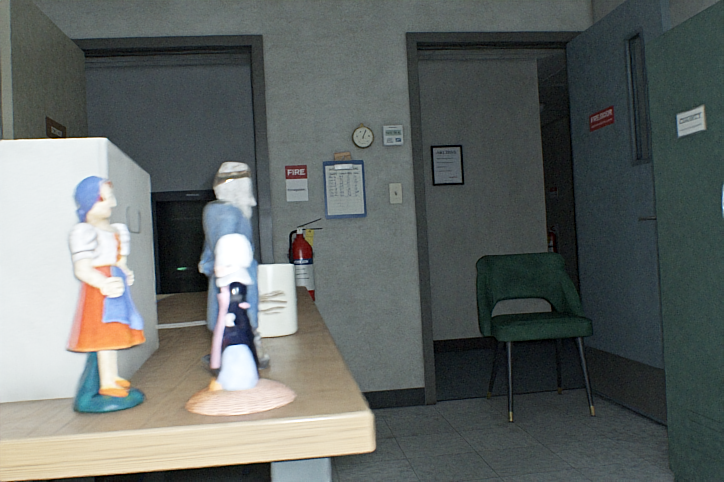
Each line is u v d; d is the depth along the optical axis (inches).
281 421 19.45
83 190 21.39
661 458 96.46
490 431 116.08
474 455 103.50
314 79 136.63
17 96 95.70
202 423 19.27
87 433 18.83
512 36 141.51
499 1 141.89
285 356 30.82
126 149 193.39
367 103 137.89
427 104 204.78
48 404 22.75
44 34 108.05
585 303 140.82
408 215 138.49
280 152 135.48
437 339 203.69
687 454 77.97
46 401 23.26
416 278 138.43
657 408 114.01
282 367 27.94
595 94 131.21
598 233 133.28
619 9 119.78
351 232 136.94
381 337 137.28
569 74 142.56
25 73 99.14
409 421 125.78
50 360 23.76
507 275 137.98
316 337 36.88
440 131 205.11
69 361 23.89
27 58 100.16
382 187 137.93
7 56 93.89
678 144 76.97
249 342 20.81
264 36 135.54
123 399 21.44
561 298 136.34
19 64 96.90
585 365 122.87
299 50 136.37
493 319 132.67
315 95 136.59
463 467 98.25
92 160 24.21
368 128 136.73
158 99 194.80
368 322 137.01
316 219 136.11
